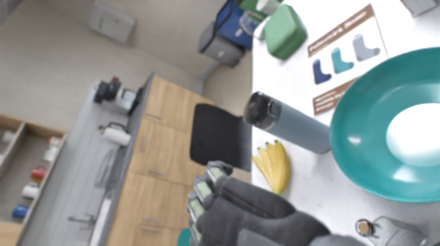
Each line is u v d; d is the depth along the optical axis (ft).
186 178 7.688
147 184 6.932
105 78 9.623
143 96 8.184
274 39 2.895
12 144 6.385
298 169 2.214
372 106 1.719
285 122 1.710
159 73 11.210
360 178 1.508
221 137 4.481
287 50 2.850
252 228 0.594
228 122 4.745
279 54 2.887
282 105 1.718
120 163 7.364
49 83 8.394
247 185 0.650
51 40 9.025
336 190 1.836
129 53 10.725
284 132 1.758
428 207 1.348
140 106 7.970
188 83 11.961
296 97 2.573
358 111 1.752
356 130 1.739
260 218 0.600
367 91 1.714
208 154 4.161
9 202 6.601
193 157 4.000
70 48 9.310
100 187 7.481
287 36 2.715
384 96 1.674
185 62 11.616
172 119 8.271
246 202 0.620
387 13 1.995
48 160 6.901
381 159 1.586
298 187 2.144
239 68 9.487
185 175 7.710
